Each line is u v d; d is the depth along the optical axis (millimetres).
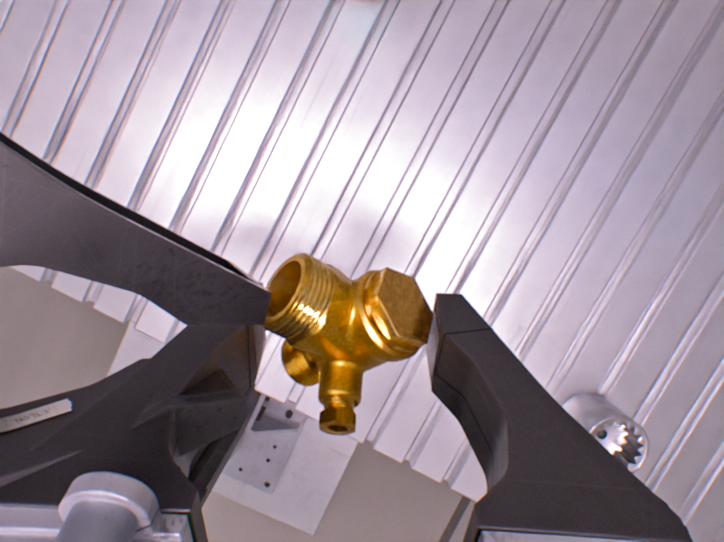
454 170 405
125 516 89
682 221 407
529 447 114
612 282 425
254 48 397
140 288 104
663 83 395
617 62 394
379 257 413
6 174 84
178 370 128
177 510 98
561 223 408
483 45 405
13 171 85
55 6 397
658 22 402
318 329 143
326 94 400
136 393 121
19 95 406
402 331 145
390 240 412
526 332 419
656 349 418
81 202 92
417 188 407
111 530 86
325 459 712
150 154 407
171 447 113
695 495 437
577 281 413
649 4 389
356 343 150
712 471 433
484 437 134
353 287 150
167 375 127
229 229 425
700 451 428
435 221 421
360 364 156
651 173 403
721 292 414
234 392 131
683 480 431
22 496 99
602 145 401
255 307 122
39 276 419
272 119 402
